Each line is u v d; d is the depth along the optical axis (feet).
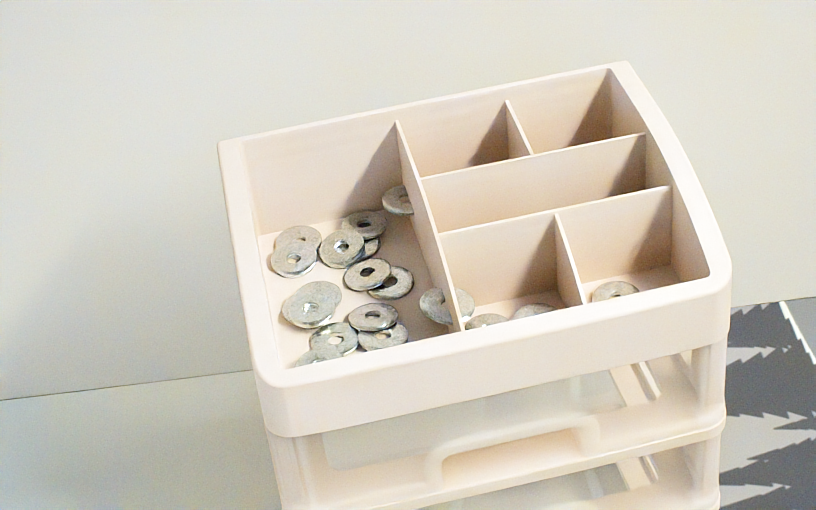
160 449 3.734
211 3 3.234
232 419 3.790
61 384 3.894
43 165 3.459
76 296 3.713
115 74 3.324
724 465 3.528
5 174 3.465
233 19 3.263
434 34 3.331
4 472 3.719
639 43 3.389
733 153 3.606
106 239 3.610
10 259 3.622
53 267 3.649
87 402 3.880
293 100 3.408
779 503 3.426
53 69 3.301
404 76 3.393
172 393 3.878
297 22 3.282
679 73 3.449
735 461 3.534
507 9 3.306
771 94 3.506
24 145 3.420
